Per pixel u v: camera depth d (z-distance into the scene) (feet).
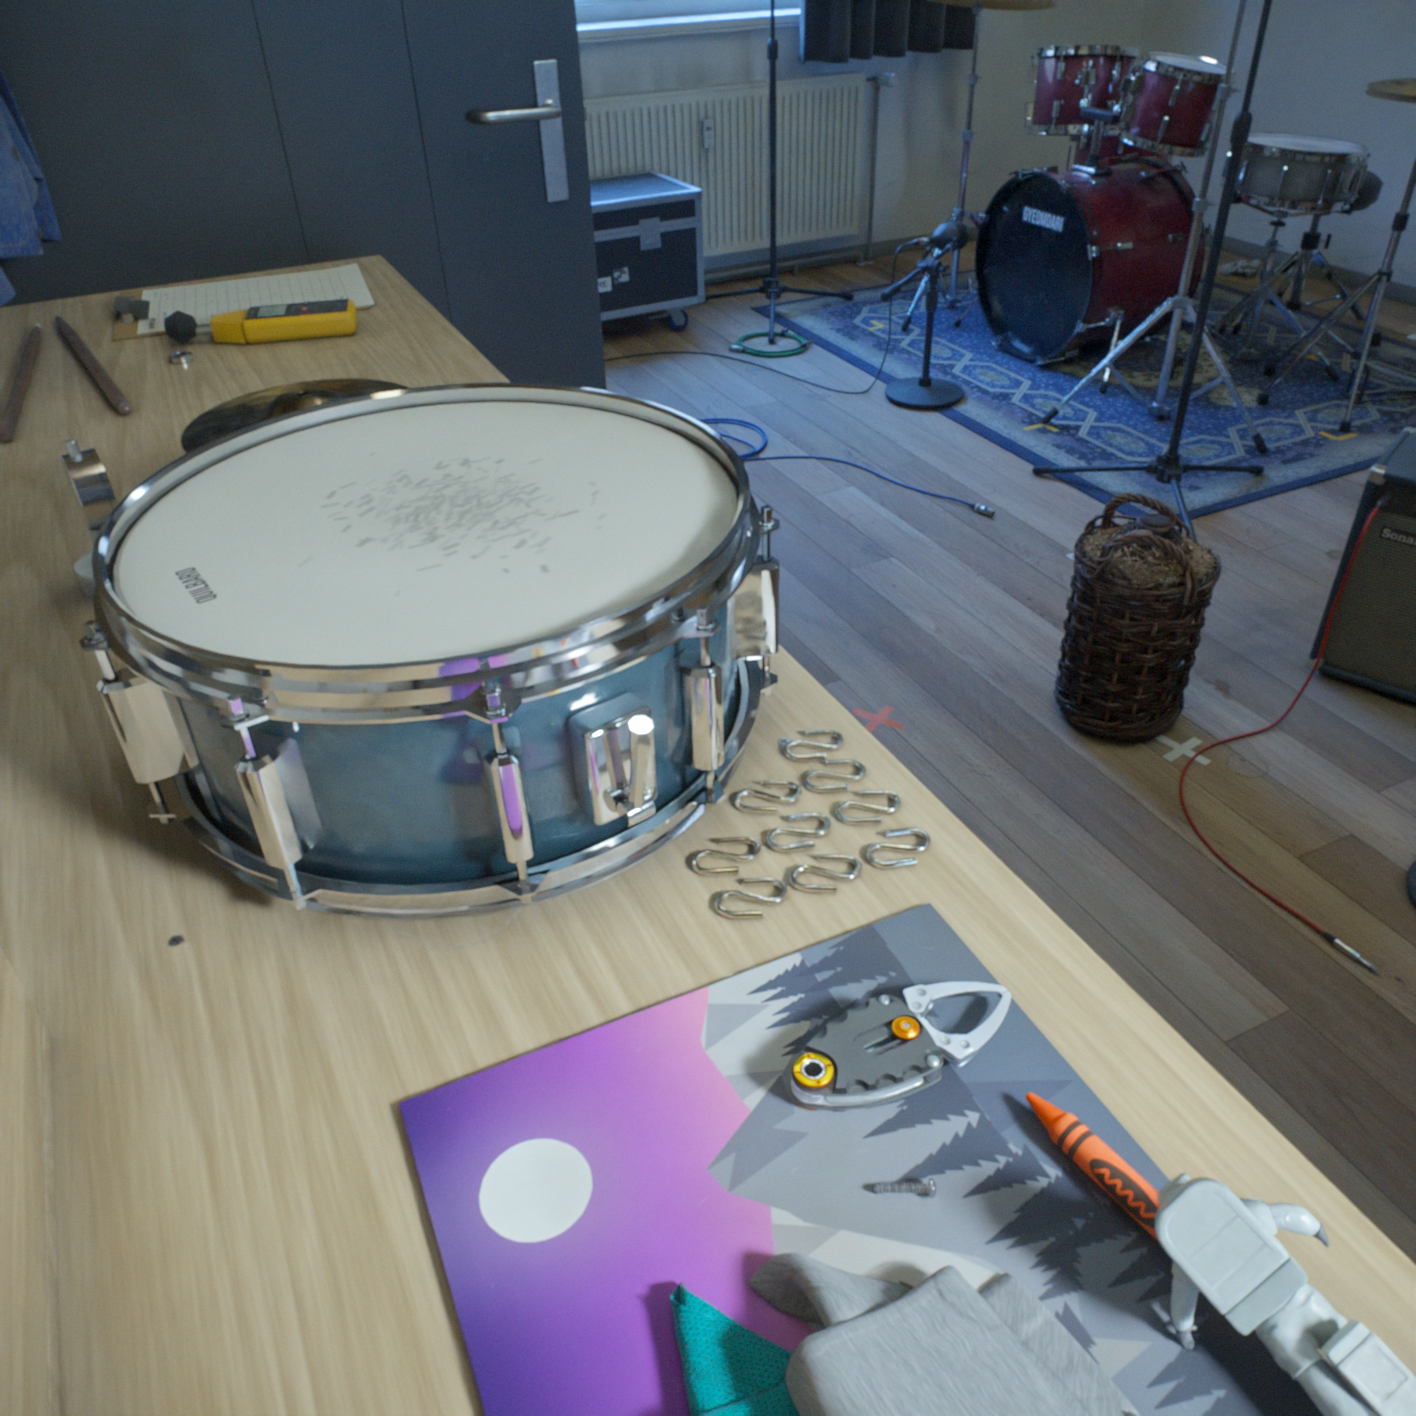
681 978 1.915
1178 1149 1.637
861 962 1.916
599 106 13.498
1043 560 9.133
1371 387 11.950
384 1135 1.686
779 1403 1.325
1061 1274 1.481
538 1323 1.446
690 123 14.092
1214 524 9.564
